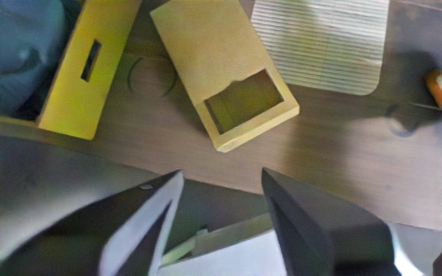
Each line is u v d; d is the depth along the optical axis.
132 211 0.081
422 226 0.347
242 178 0.372
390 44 0.406
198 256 0.526
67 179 1.195
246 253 0.521
